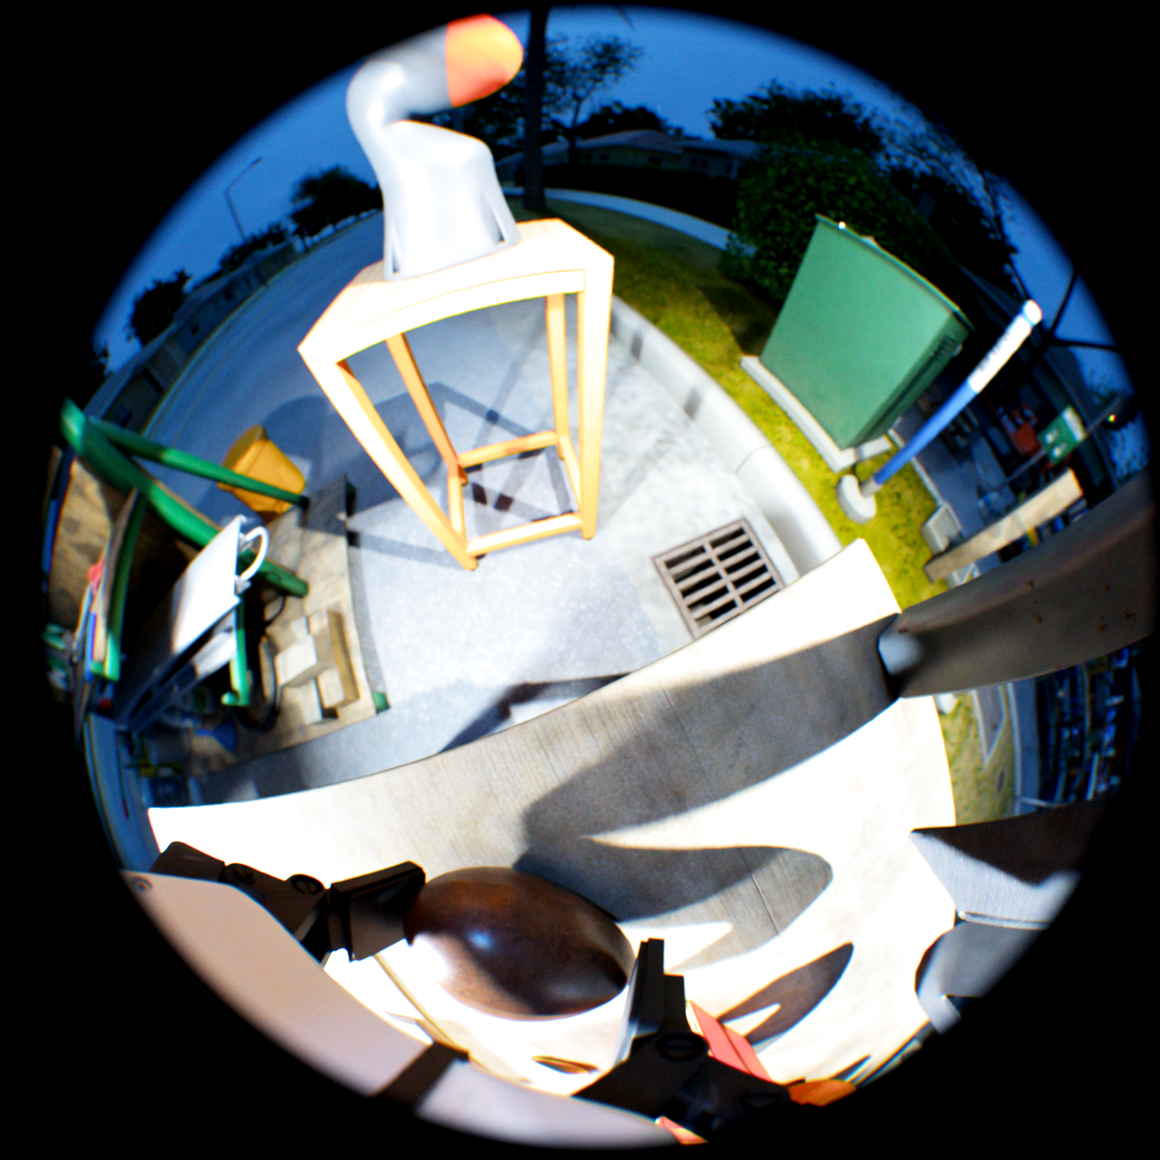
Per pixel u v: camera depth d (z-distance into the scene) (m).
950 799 0.090
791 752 0.109
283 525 0.950
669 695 0.117
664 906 0.084
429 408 0.769
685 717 0.114
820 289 0.719
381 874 0.055
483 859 0.089
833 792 0.101
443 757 0.104
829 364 0.899
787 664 0.122
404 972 0.054
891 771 0.102
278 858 0.066
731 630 0.126
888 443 1.151
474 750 0.105
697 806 0.101
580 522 0.958
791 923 0.076
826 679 0.120
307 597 0.858
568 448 1.053
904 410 0.921
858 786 0.101
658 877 0.090
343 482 1.027
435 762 0.102
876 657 0.124
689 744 0.110
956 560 0.784
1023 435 1.386
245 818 0.069
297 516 0.967
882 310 0.556
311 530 0.948
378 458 0.476
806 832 0.095
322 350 0.252
